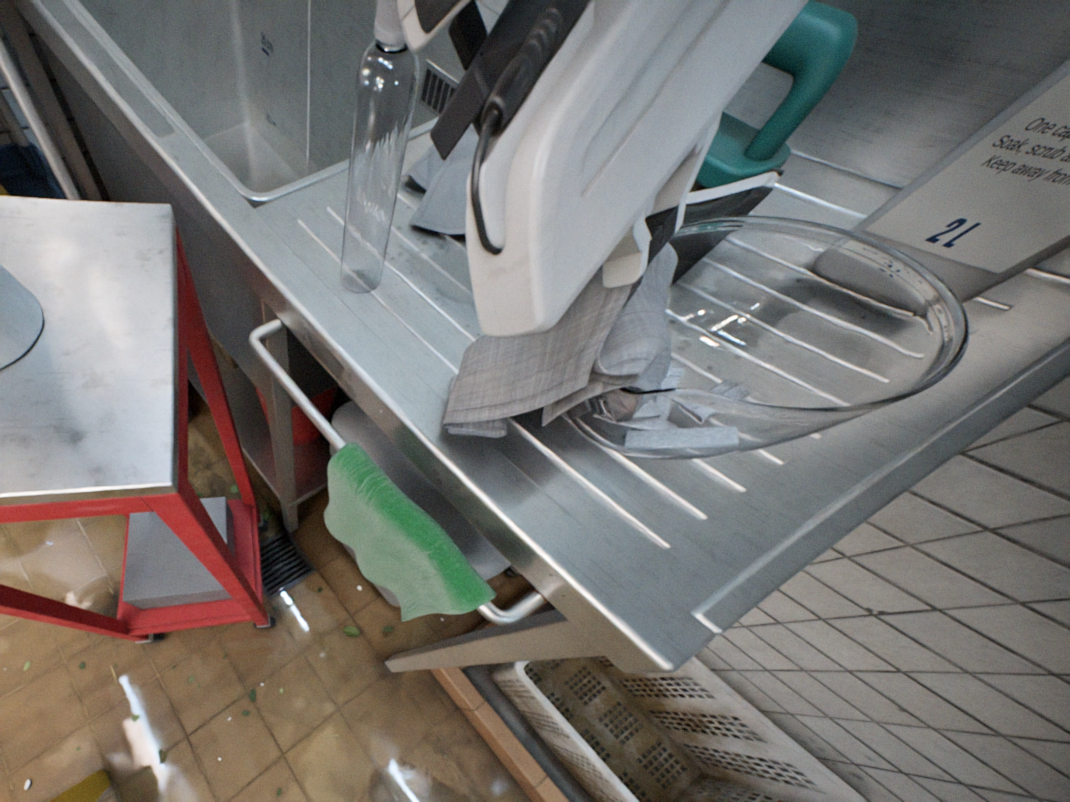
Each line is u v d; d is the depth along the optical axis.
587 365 0.231
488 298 0.185
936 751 0.684
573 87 0.138
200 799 0.927
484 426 0.319
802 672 0.749
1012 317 0.375
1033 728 0.599
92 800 0.870
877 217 0.367
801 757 0.768
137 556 0.833
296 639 1.080
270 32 0.875
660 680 0.901
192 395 1.441
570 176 0.149
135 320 0.354
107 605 1.109
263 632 1.086
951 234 0.347
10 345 0.323
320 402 0.907
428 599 0.361
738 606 0.269
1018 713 0.599
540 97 0.144
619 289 0.229
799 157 0.468
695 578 0.280
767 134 0.385
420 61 0.655
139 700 1.010
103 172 0.913
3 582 1.132
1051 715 0.581
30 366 0.327
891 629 0.630
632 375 0.235
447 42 0.616
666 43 0.152
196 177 0.460
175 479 0.298
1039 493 0.489
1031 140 0.318
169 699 1.011
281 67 0.889
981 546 0.533
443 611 0.340
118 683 1.026
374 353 0.361
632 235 0.197
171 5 0.871
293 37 0.832
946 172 0.339
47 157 0.717
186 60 0.928
